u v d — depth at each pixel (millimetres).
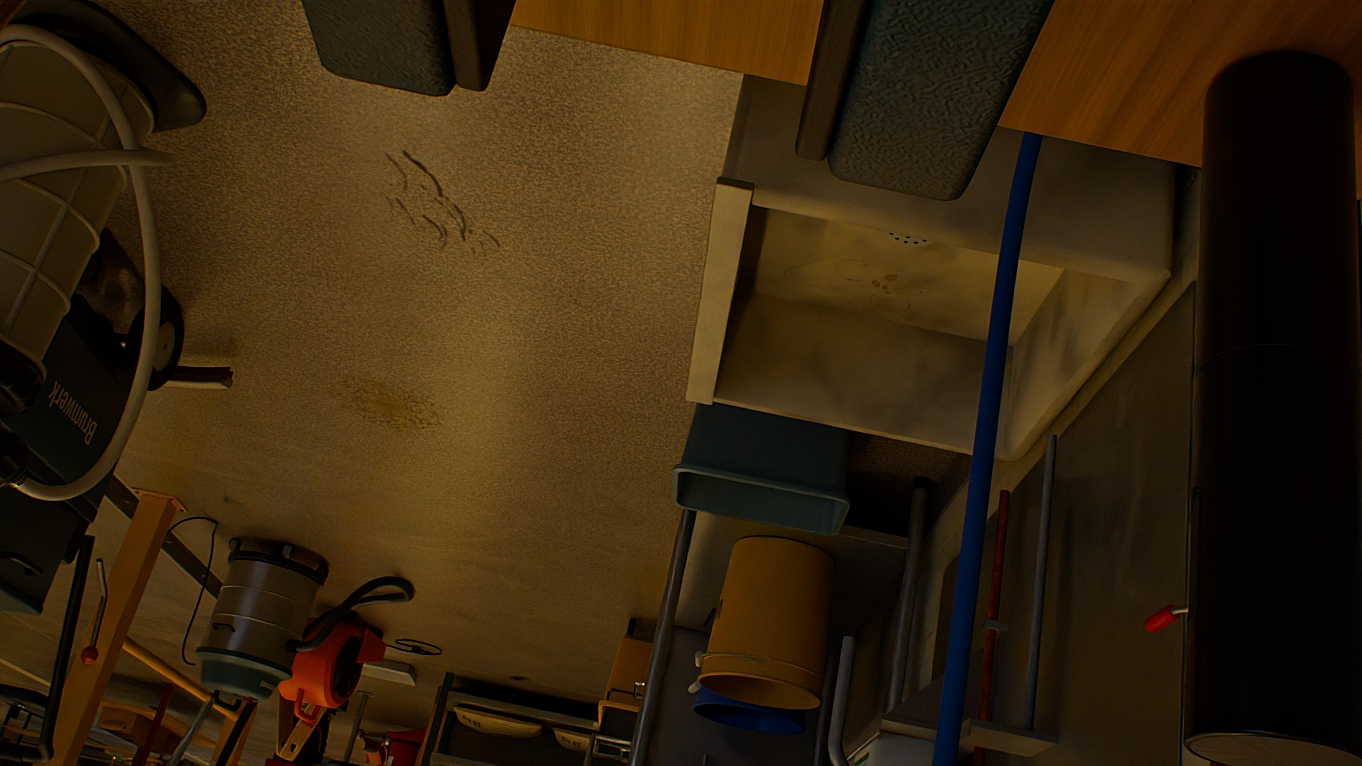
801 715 3389
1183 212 1761
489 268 2568
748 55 474
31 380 1952
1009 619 2218
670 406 3019
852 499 3341
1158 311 1779
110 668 4392
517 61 1949
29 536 2675
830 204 1675
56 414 2634
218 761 5080
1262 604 342
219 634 4713
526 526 4098
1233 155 412
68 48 2011
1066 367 1964
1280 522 350
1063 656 1872
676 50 479
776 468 2783
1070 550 1946
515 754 6968
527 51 1923
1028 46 253
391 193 2375
